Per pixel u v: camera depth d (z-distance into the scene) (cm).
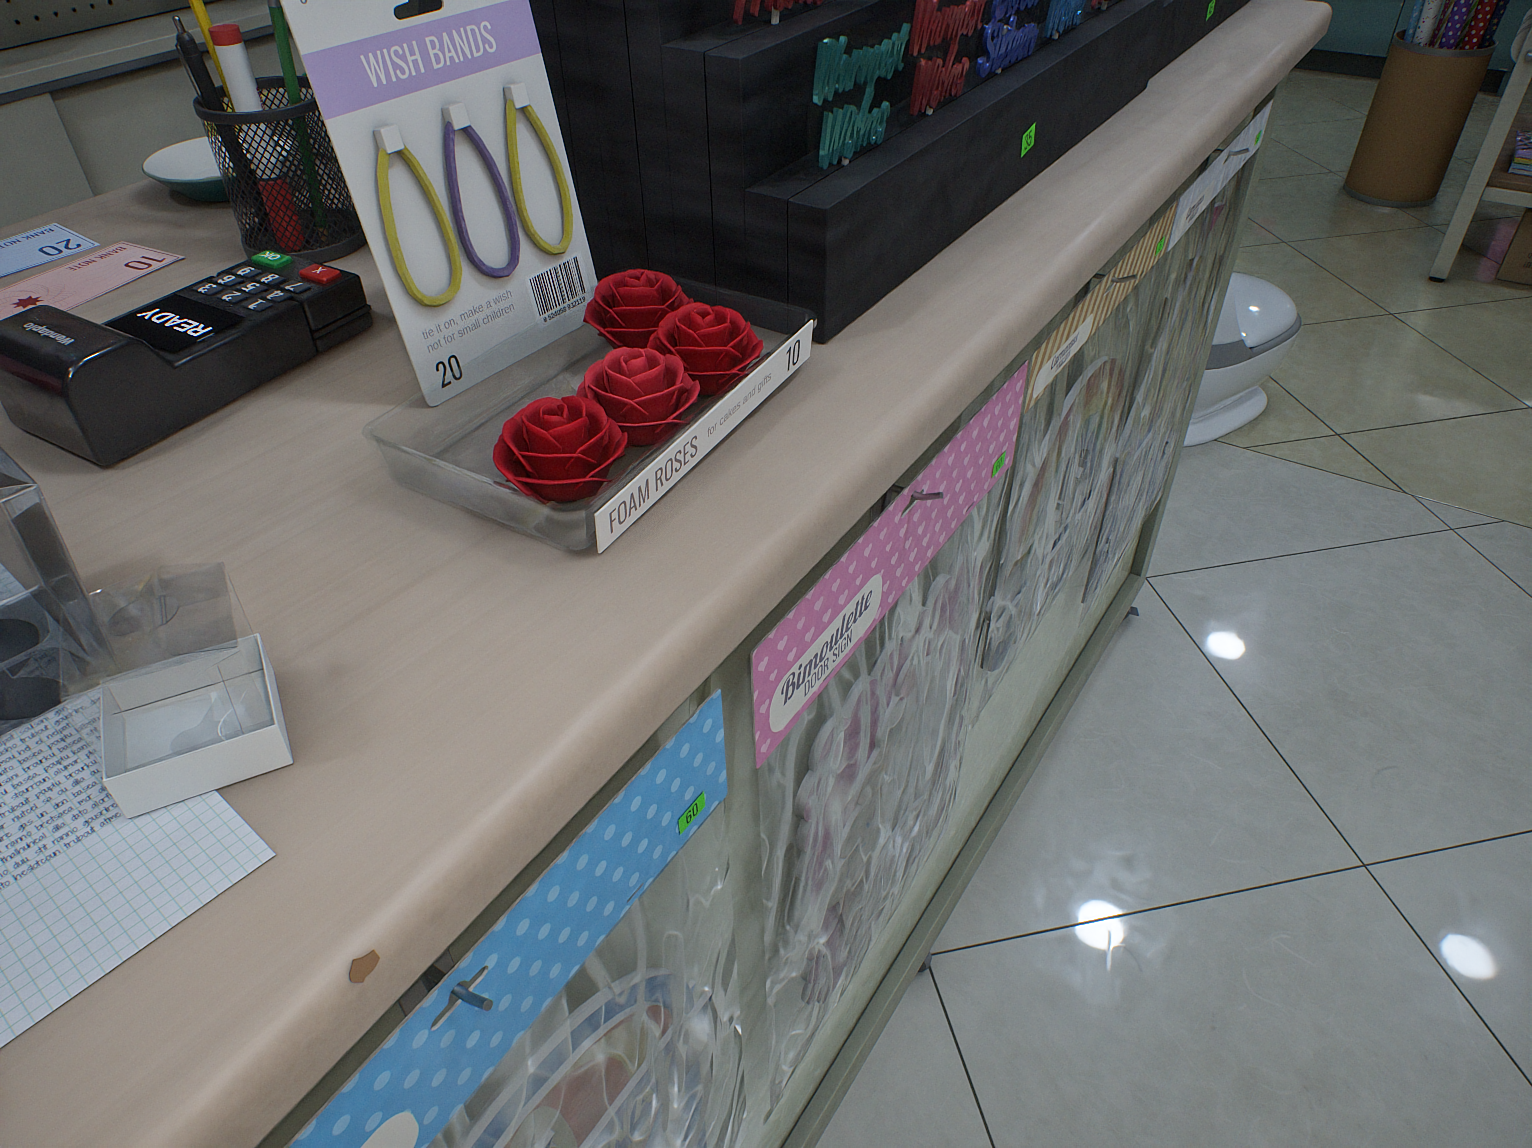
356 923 32.1
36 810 35.5
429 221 52.5
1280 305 207.8
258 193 69.1
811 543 48.3
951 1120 113.7
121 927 32.0
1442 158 296.6
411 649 41.3
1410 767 148.9
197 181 75.7
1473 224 294.6
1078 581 130.9
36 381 49.3
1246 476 204.1
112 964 31.1
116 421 50.8
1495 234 289.1
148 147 141.3
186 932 32.0
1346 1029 120.3
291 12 44.8
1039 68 73.4
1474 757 150.1
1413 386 228.5
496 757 37.0
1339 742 152.7
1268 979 125.2
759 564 45.4
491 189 54.9
